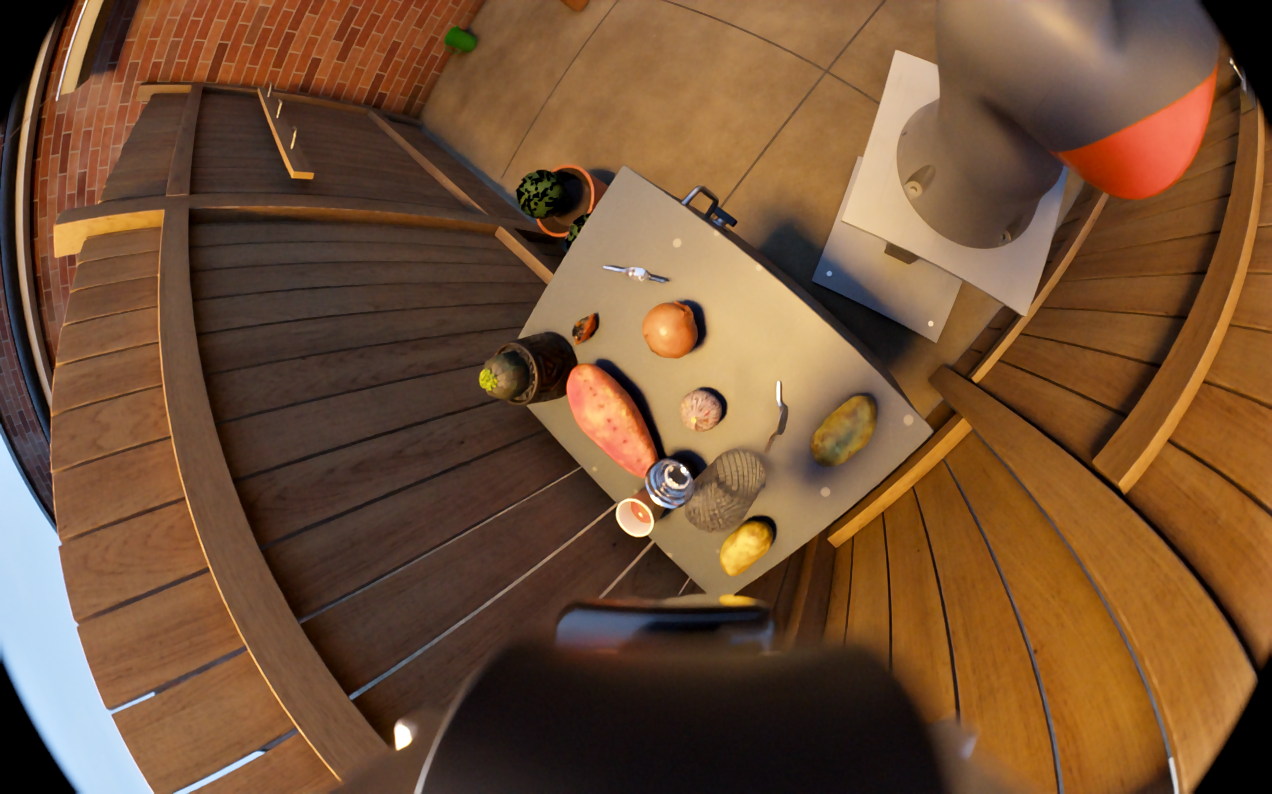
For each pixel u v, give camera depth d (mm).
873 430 459
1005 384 725
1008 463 515
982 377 869
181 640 198
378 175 1281
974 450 782
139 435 282
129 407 283
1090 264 561
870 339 1312
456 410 731
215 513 297
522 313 1142
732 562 566
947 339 1177
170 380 331
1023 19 105
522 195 1266
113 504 206
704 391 561
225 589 256
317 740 217
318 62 1357
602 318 643
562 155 1734
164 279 390
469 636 446
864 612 705
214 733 158
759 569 597
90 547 150
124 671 112
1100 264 514
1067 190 814
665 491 606
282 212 749
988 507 589
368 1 1270
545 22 1620
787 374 529
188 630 212
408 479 564
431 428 663
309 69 1348
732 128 1374
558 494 731
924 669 431
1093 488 288
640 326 616
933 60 941
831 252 1307
